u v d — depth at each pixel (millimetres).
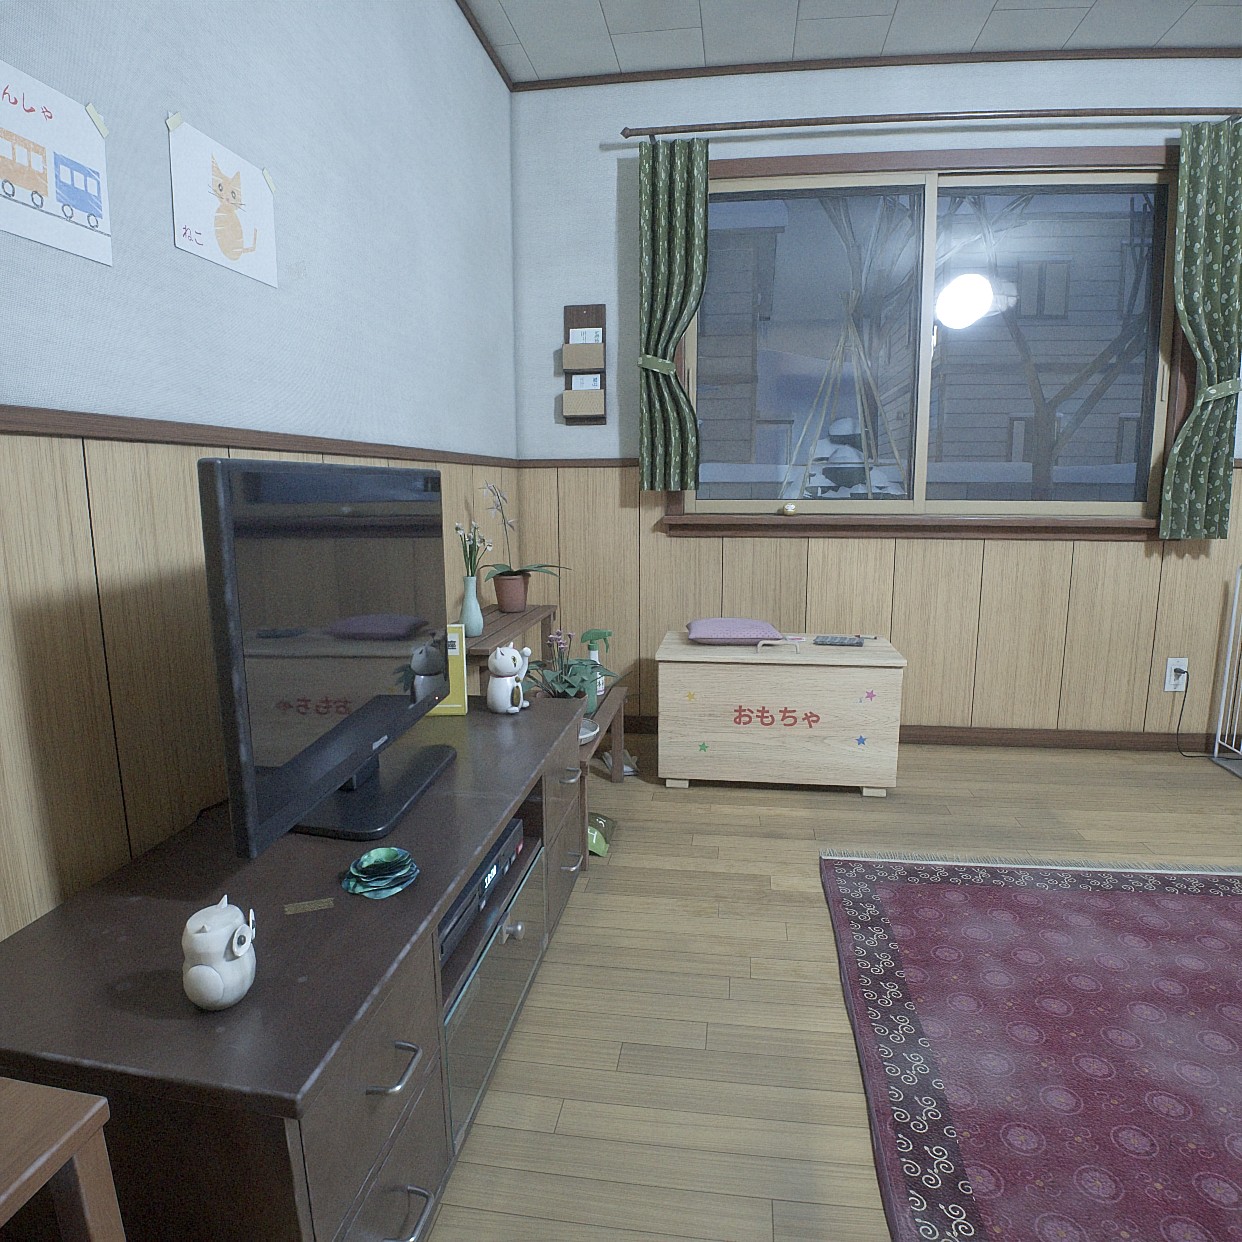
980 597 2925
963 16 2394
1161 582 2816
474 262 2542
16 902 933
